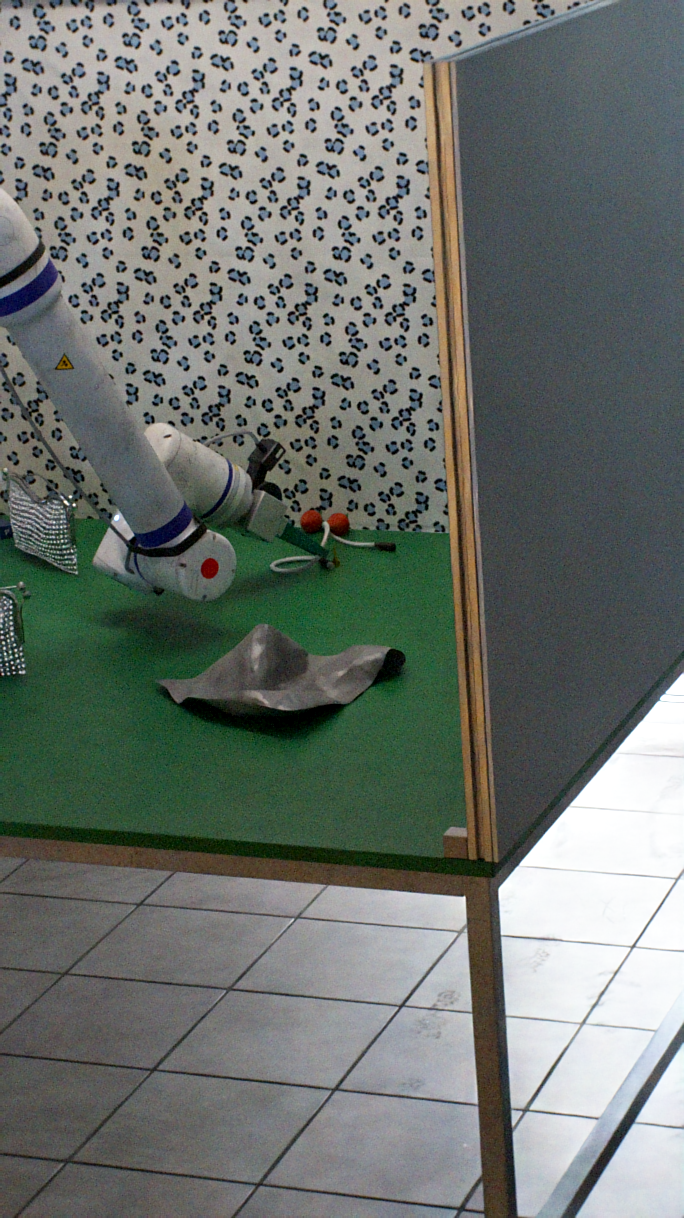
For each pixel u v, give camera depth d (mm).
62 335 3826
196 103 4461
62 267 4632
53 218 4612
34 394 4720
